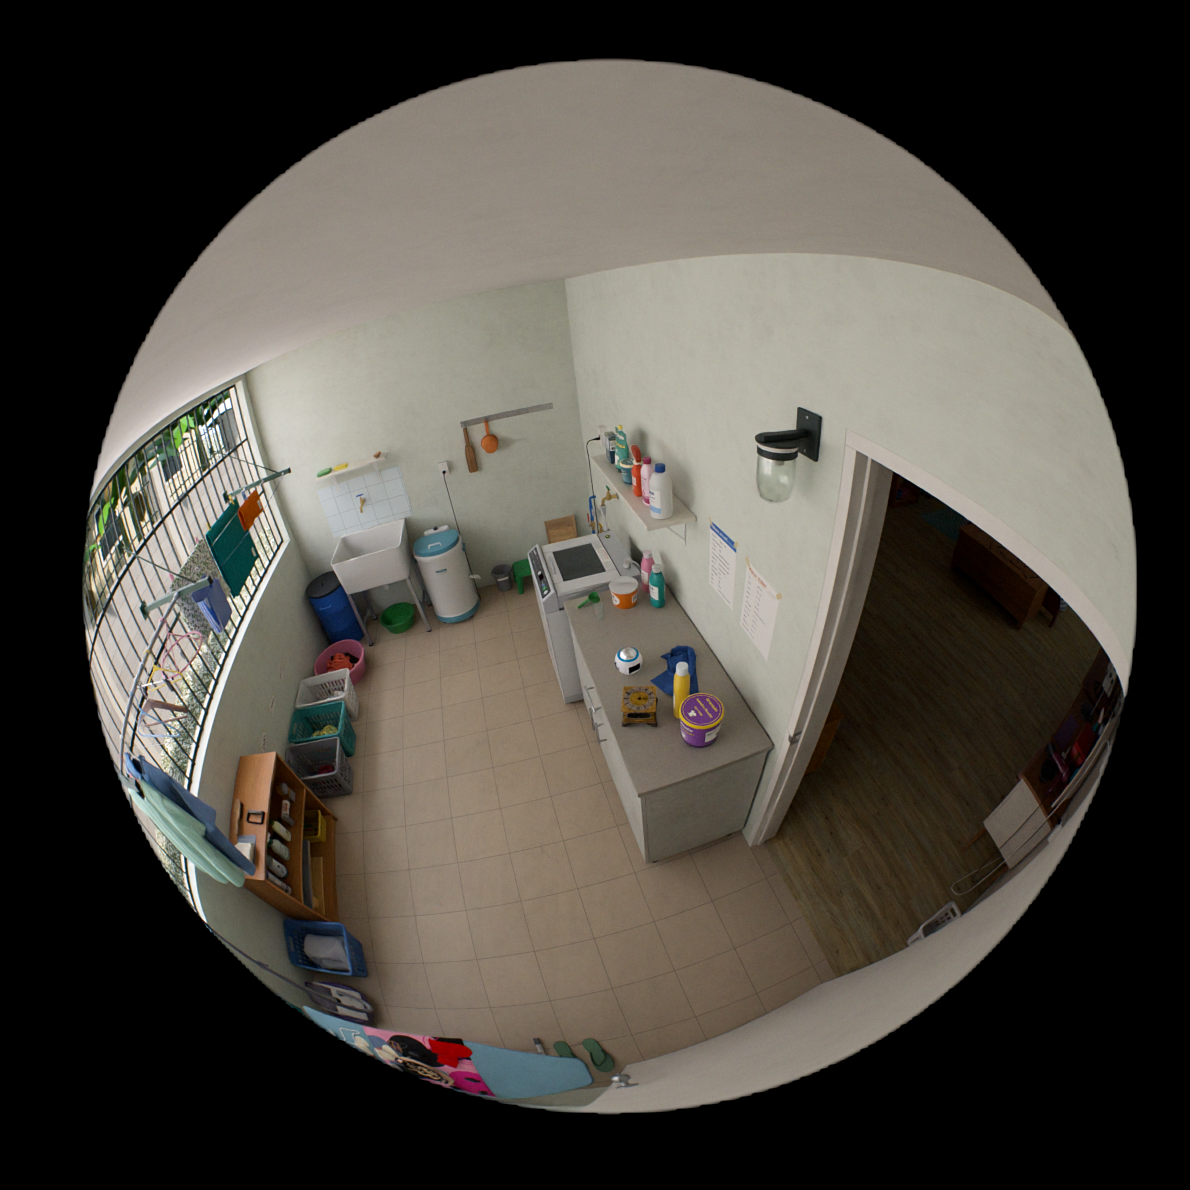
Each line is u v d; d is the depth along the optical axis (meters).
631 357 2.175
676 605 2.417
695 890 1.983
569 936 1.825
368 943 1.687
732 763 1.657
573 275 2.407
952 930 0.576
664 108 0.111
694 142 0.164
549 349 3.287
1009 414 0.503
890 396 0.778
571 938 1.815
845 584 1.166
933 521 4.571
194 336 0.279
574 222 0.465
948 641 3.098
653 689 1.854
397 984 1.498
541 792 2.546
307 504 3.315
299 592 3.342
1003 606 3.194
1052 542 0.478
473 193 0.243
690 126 0.135
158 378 0.327
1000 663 2.791
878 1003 0.432
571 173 0.232
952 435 0.653
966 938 0.403
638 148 0.180
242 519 2.135
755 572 1.571
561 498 4.020
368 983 1.456
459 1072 0.647
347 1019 1.085
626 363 2.270
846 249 0.608
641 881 2.058
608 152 0.187
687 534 2.103
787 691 1.520
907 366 0.702
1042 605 3.032
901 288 0.621
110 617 2.216
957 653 2.979
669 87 0.082
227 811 1.546
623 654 2.012
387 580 3.415
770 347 1.119
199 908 0.752
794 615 1.384
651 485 1.880
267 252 0.178
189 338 0.268
